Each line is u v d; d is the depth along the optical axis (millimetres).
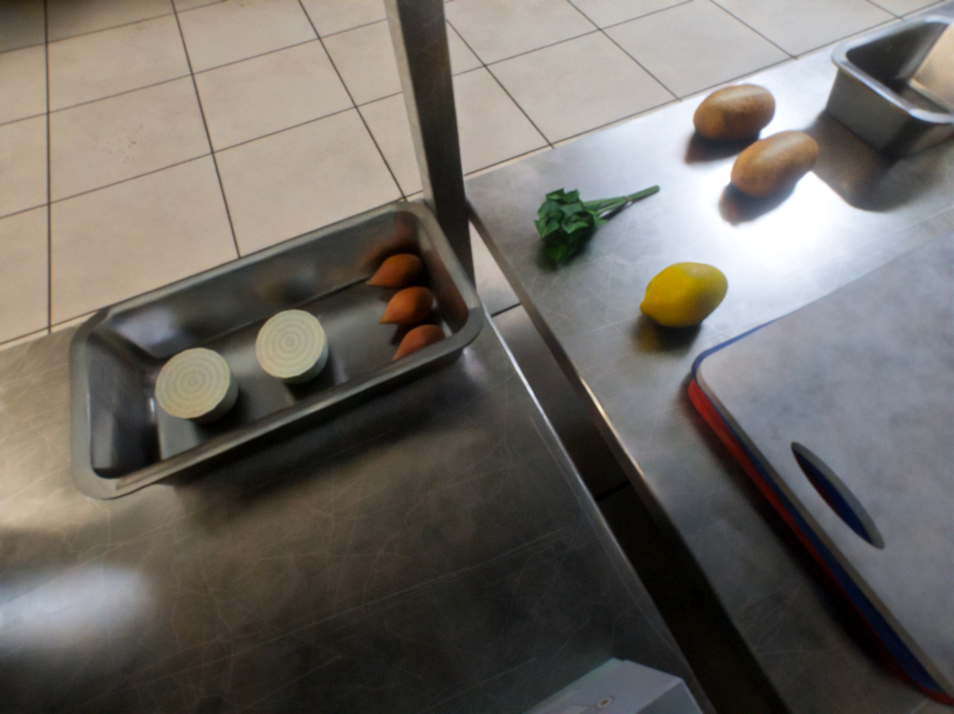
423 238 464
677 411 418
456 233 581
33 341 477
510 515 380
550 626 341
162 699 327
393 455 407
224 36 1170
